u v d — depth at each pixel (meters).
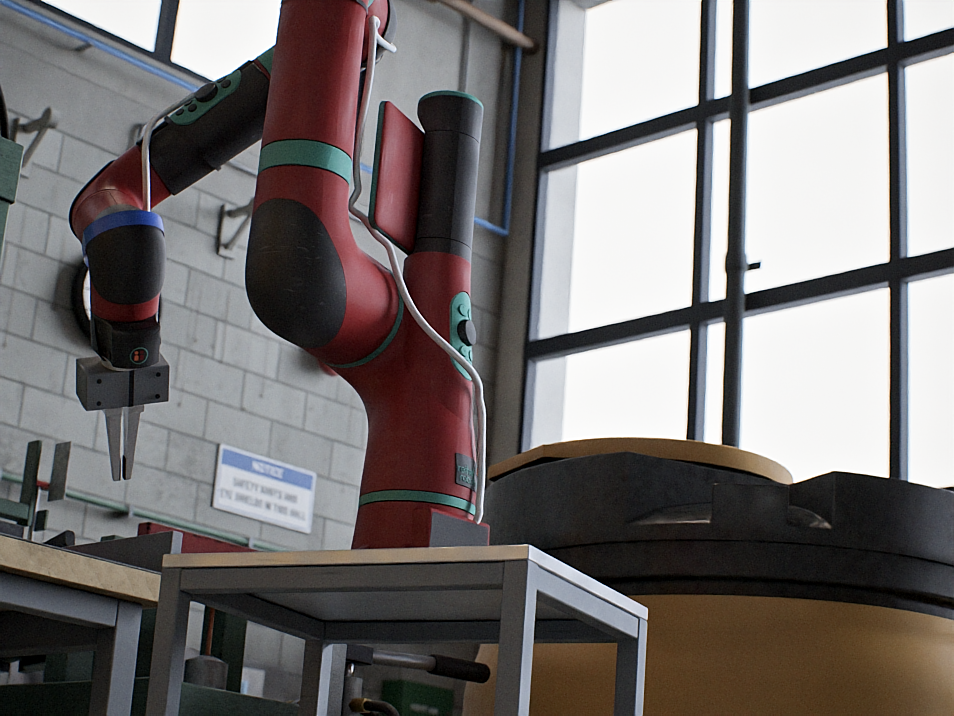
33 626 2.474
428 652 9.317
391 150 2.136
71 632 2.406
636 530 2.826
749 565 2.761
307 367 9.020
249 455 8.645
